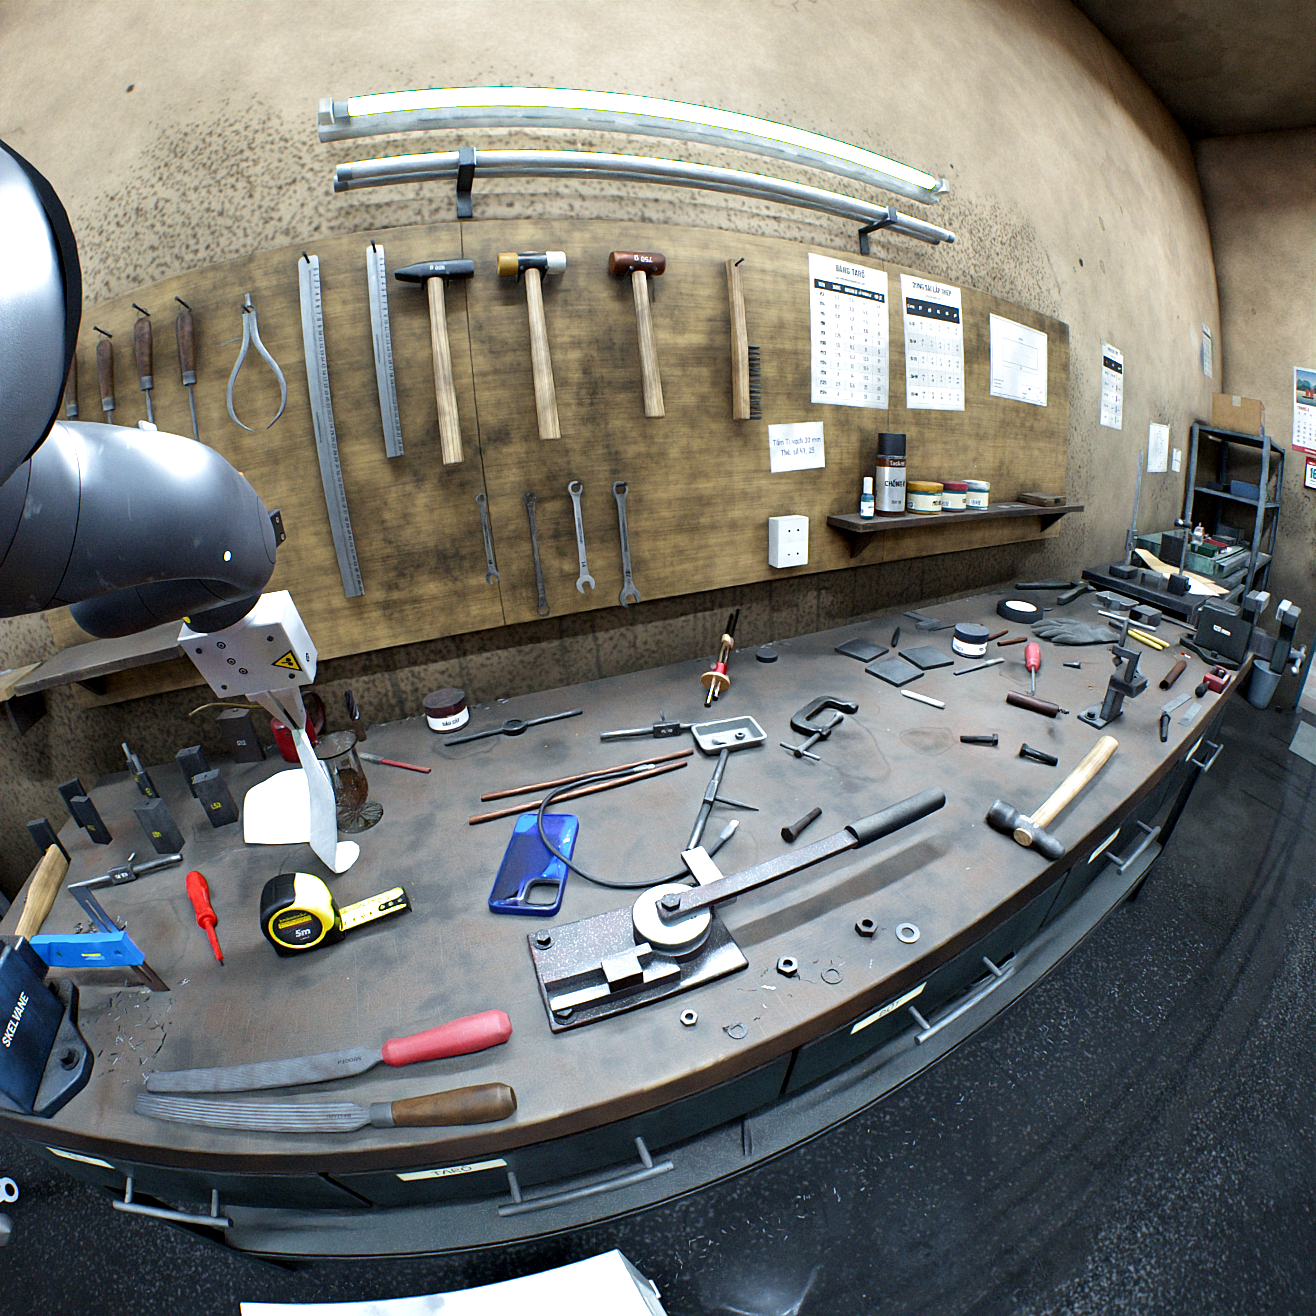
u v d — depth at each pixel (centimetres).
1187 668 78.5
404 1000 39.6
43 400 6.4
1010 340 104.7
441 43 52.2
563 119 62.2
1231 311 150.0
